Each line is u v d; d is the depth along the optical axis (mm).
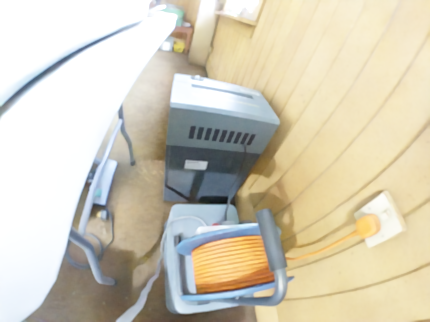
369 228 219
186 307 386
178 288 404
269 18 672
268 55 695
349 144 331
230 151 599
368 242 232
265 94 714
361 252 262
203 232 326
